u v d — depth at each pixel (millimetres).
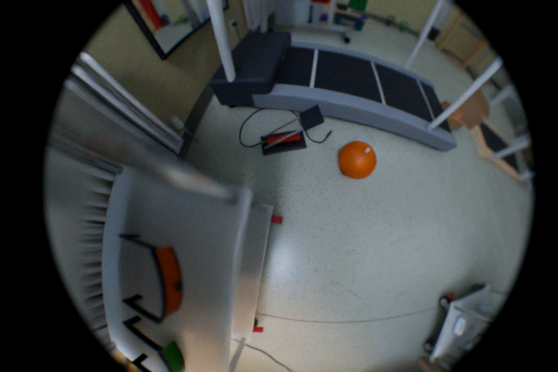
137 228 221
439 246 605
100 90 169
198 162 754
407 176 720
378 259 614
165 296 149
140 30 229
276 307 566
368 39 1163
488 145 767
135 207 233
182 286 195
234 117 826
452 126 828
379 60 804
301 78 728
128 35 198
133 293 181
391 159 747
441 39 1190
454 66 1259
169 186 244
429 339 426
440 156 757
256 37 740
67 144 97
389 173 726
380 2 1135
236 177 728
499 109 1106
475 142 809
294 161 746
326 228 662
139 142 58
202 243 218
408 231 642
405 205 679
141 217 227
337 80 726
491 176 714
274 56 656
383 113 654
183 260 209
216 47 723
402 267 594
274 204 693
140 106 328
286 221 672
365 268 606
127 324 124
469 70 1242
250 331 420
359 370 421
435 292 528
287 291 588
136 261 202
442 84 1012
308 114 602
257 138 783
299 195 702
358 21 1090
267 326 536
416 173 725
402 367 382
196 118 799
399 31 1404
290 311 560
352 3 460
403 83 752
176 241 218
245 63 643
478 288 432
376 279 587
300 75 736
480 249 559
